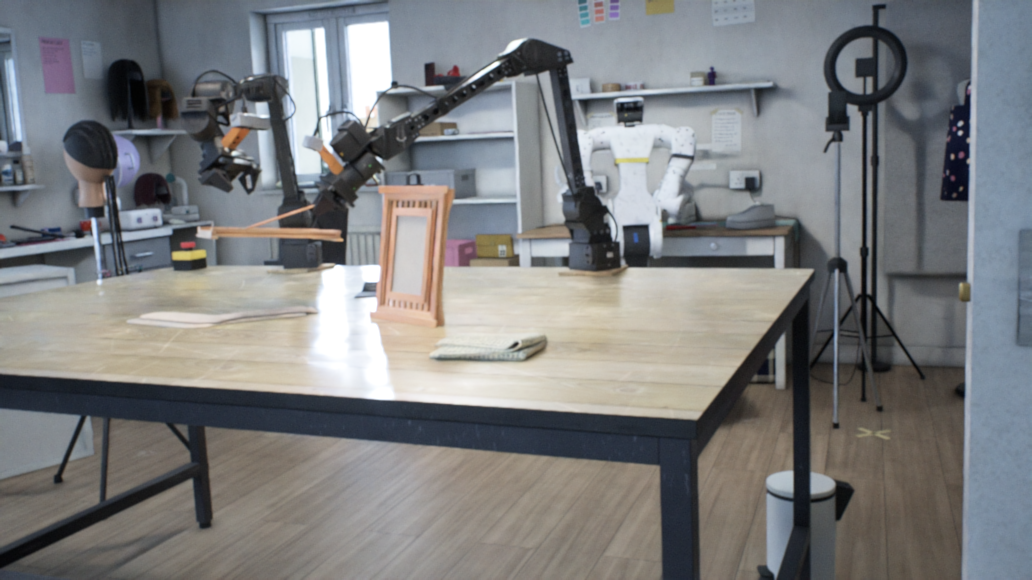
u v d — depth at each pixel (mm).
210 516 3059
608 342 1518
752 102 4865
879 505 2989
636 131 4108
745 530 2843
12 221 5000
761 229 4383
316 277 2530
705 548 2729
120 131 5492
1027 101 877
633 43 5026
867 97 4260
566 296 2012
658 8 4955
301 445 3891
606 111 5125
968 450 941
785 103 4812
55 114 5261
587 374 1310
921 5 4412
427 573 2647
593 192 2320
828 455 3480
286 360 1491
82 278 5091
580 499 3154
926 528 2799
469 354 1427
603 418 1115
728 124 4919
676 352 1423
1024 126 880
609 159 5157
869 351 4832
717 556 2673
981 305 913
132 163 5191
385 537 2911
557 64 2213
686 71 4954
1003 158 889
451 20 5348
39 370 1499
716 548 2726
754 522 2900
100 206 3313
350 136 1971
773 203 4901
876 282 4676
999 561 941
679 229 4560
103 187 3317
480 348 1451
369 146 2039
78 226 5417
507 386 1263
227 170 1975
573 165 2303
